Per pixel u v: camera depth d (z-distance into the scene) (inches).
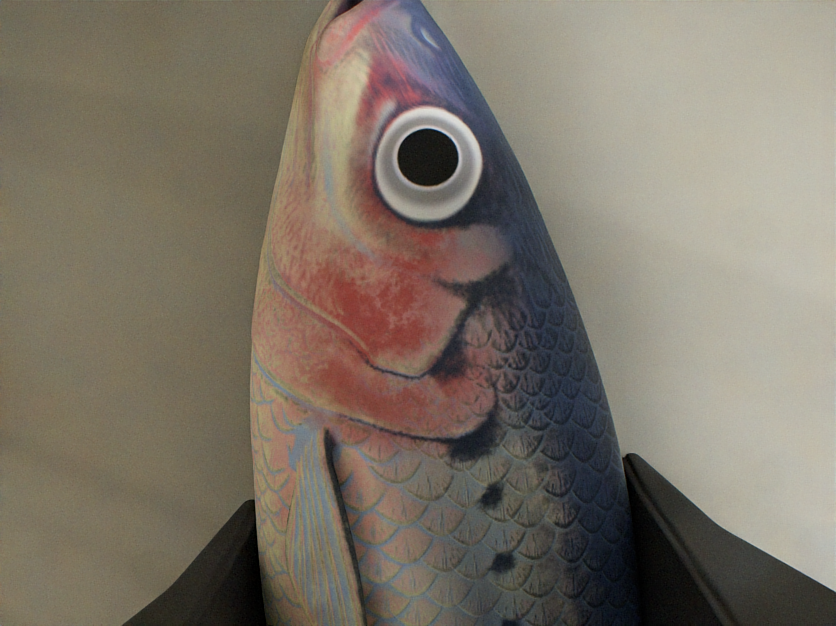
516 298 4.03
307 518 4.44
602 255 5.00
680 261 4.85
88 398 6.33
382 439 4.26
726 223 4.71
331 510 4.34
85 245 6.07
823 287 4.59
